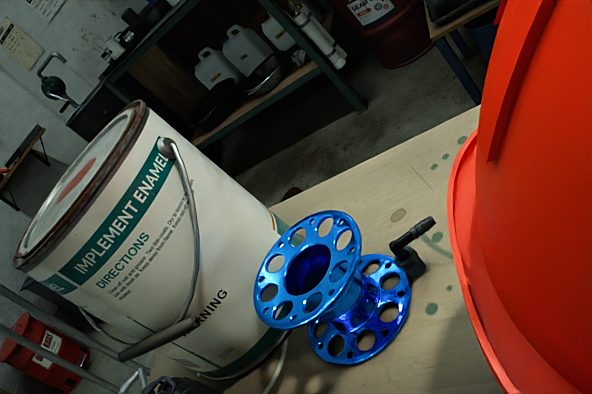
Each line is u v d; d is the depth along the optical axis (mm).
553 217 102
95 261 280
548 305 112
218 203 330
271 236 362
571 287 101
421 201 349
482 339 138
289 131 2421
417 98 1798
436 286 290
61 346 2261
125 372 1998
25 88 3056
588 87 86
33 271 286
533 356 129
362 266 342
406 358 270
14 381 2281
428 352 262
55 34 2687
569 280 101
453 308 270
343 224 295
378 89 2058
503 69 114
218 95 2520
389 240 347
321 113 2298
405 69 2005
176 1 1994
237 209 344
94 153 352
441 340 261
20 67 2921
